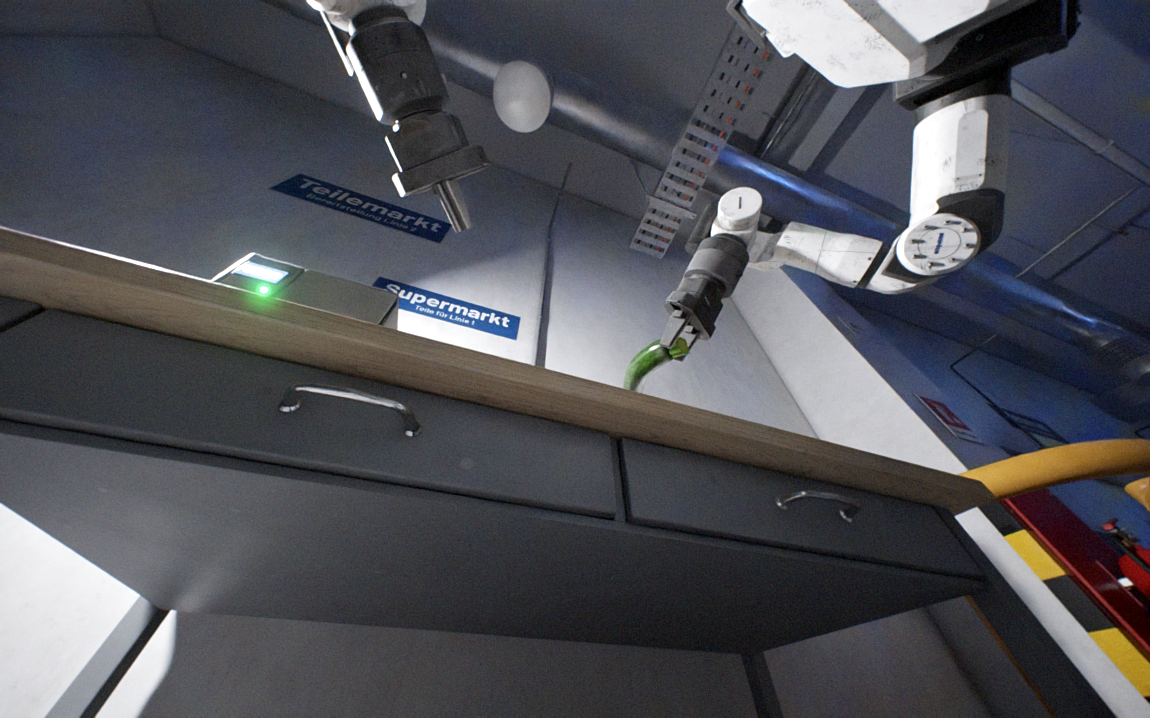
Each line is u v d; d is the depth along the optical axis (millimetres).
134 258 1309
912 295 4524
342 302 673
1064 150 3441
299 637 769
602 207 3757
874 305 4625
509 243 2430
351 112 3186
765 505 519
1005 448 2756
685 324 576
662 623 725
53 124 1683
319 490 361
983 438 1688
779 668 1065
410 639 828
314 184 2097
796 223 571
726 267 576
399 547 460
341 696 730
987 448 1621
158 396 345
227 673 701
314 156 2354
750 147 3422
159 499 373
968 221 440
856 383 1909
